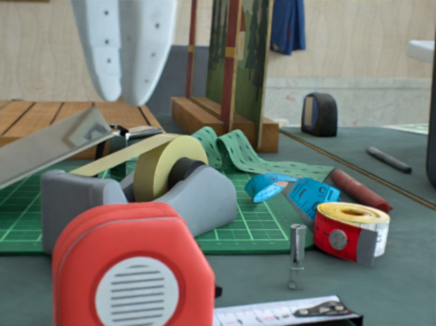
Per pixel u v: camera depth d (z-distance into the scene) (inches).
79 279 10.73
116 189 15.37
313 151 34.66
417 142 38.78
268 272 16.17
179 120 43.30
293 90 121.35
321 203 19.12
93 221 11.22
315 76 123.67
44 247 16.46
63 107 43.61
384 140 39.30
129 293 11.03
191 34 47.18
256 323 12.65
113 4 9.45
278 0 118.05
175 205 17.37
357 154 34.02
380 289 15.20
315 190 19.30
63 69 114.89
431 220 21.37
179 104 43.21
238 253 17.47
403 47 125.93
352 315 13.03
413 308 14.14
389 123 126.07
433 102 26.10
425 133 42.03
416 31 125.85
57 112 41.91
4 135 30.50
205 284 11.46
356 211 18.34
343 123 124.32
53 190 15.98
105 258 10.80
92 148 30.97
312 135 40.77
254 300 14.39
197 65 109.86
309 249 17.97
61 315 10.85
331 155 34.06
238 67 38.27
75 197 15.56
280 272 16.19
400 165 29.65
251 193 21.77
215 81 45.48
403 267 16.75
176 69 111.20
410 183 27.08
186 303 11.37
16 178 19.70
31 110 41.36
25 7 111.93
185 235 11.24
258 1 34.16
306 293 14.86
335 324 13.24
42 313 13.46
